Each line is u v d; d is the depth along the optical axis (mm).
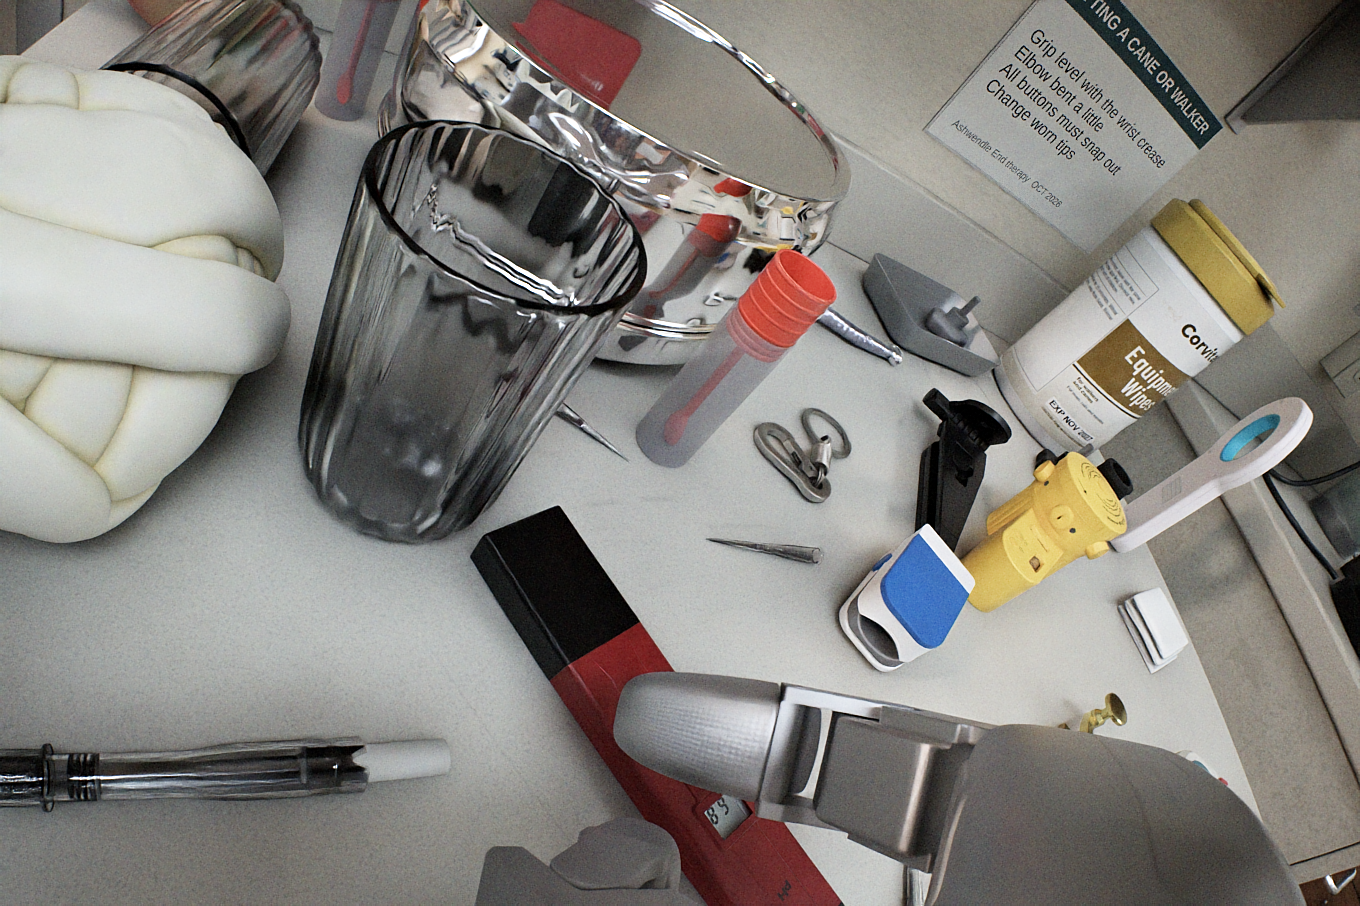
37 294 103
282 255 174
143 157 122
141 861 124
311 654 171
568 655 194
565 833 178
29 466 111
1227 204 495
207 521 174
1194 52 388
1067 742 81
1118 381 447
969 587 282
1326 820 444
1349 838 424
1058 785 65
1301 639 498
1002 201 494
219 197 139
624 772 189
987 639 324
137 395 130
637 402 290
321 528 192
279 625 170
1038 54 395
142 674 145
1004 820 62
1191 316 401
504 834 170
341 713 167
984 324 578
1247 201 492
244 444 192
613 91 225
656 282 245
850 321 440
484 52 205
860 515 326
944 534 322
